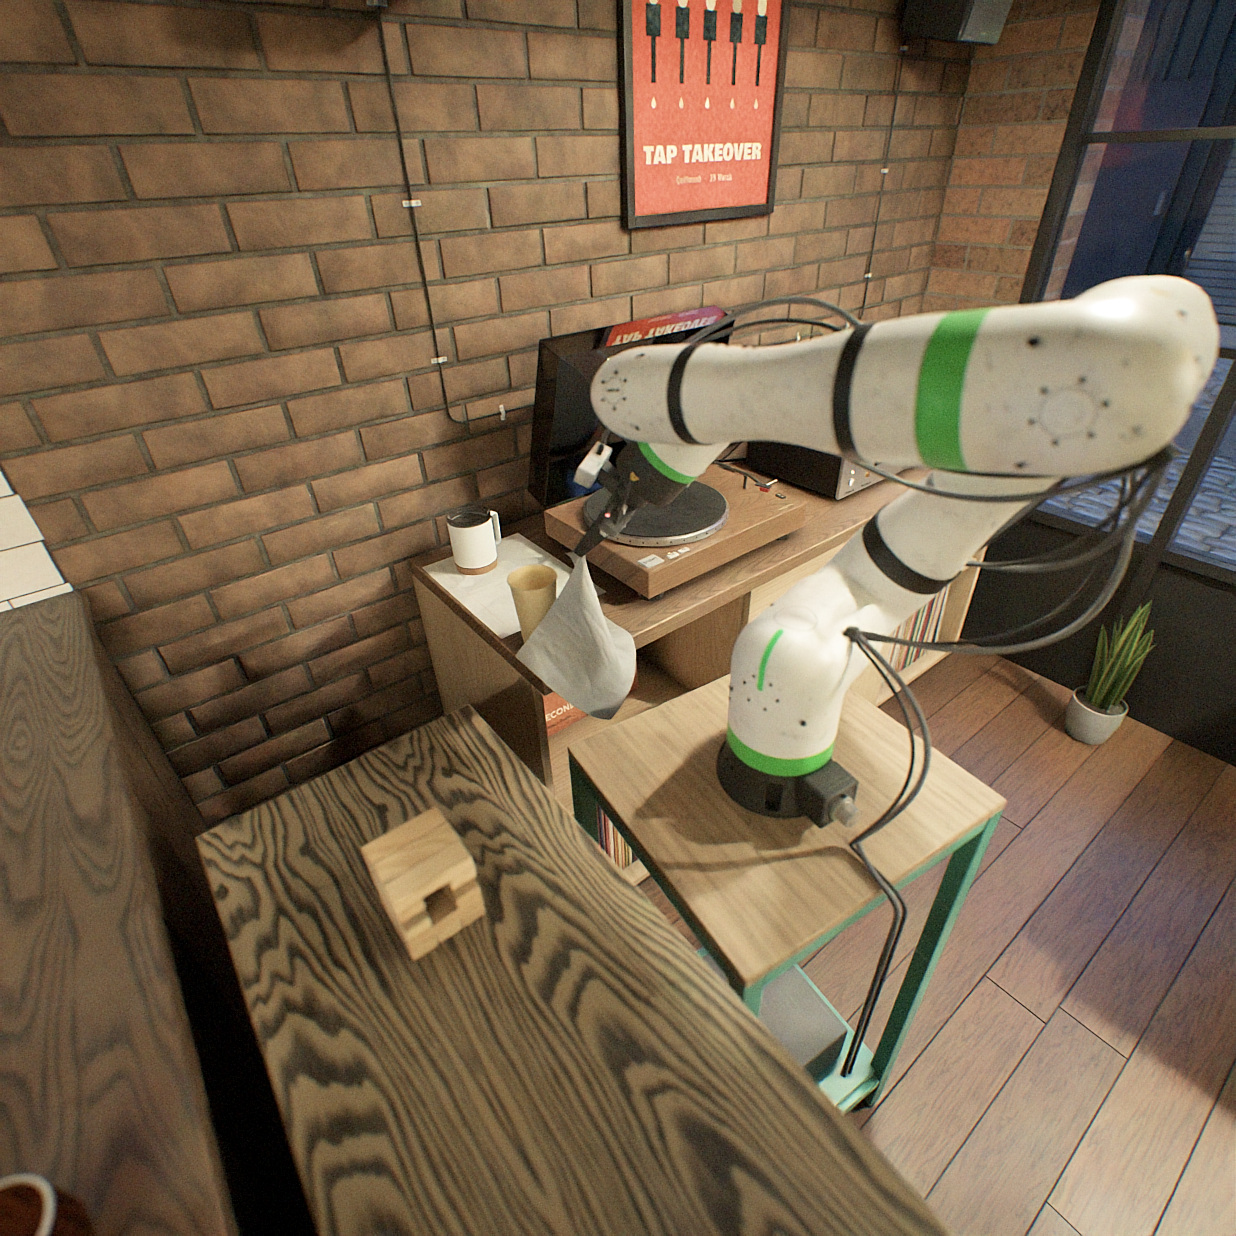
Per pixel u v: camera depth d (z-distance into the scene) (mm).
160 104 928
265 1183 624
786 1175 481
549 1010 580
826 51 1589
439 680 1628
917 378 517
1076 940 1628
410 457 1368
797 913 739
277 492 1237
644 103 1349
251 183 1026
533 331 1419
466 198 1226
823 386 574
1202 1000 1506
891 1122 1337
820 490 1636
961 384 496
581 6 1209
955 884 945
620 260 1482
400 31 1065
